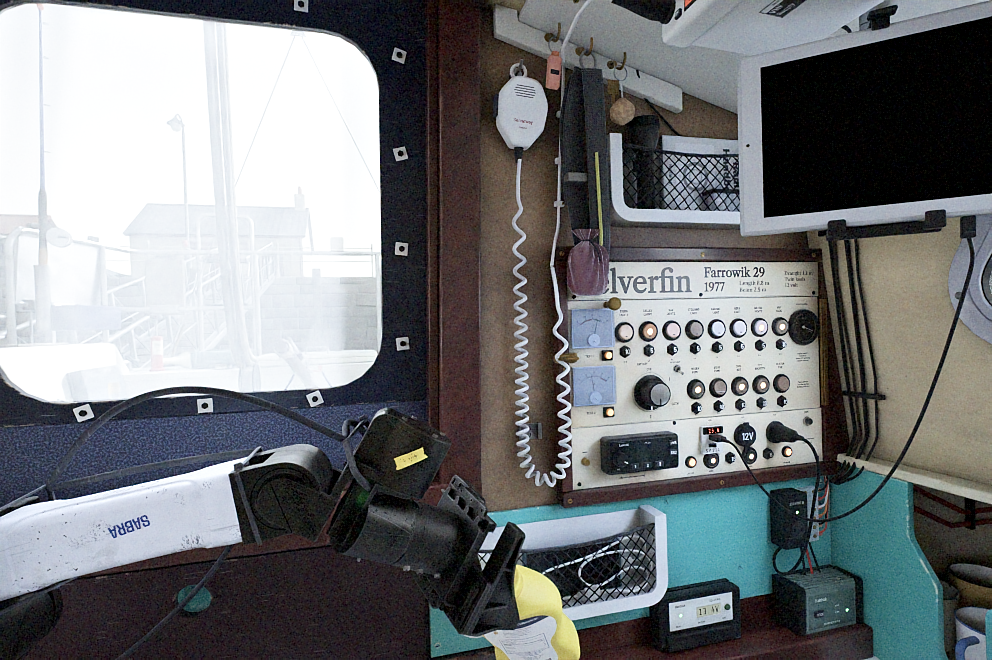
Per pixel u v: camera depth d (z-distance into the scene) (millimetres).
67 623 579
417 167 725
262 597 630
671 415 769
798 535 799
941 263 670
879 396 774
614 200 713
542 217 735
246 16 670
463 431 688
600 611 702
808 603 777
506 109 692
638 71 753
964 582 810
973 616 732
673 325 764
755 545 819
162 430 647
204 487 404
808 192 523
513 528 474
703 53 693
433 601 482
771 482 826
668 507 780
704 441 777
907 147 487
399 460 430
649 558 724
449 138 682
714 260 781
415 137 724
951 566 858
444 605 467
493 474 718
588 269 689
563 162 710
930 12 549
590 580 726
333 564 650
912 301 712
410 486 432
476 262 692
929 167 480
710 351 785
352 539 422
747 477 791
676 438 741
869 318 775
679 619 749
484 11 713
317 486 414
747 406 802
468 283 689
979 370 652
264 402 424
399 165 719
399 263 720
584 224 715
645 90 759
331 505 410
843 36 507
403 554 447
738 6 506
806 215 524
